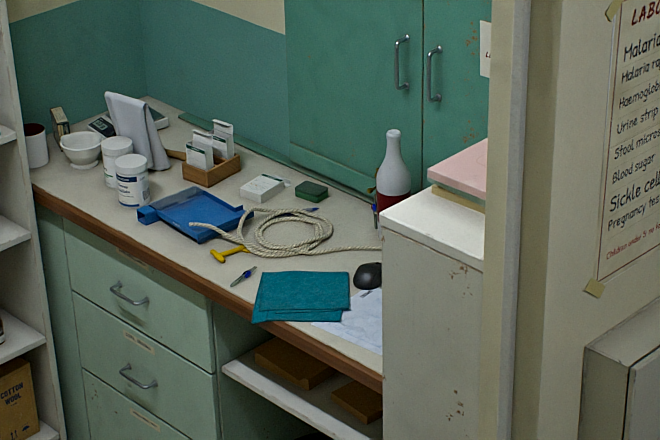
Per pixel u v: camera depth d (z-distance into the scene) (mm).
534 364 1877
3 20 3549
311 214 3646
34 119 4070
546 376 1886
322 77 3670
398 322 2112
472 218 2031
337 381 3522
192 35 4063
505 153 1776
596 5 1676
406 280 2064
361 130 3636
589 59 1704
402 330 2112
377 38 3472
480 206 2039
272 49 3831
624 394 1907
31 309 3999
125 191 3698
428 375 2107
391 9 3401
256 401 3736
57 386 4089
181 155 3932
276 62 3838
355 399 3418
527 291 1837
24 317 4049
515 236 1800
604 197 1833
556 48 1657
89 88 4171
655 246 1972
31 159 3920
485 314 1910
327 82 3663
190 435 3768
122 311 3787
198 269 3448
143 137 3794
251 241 3557
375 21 3455
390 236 2054
